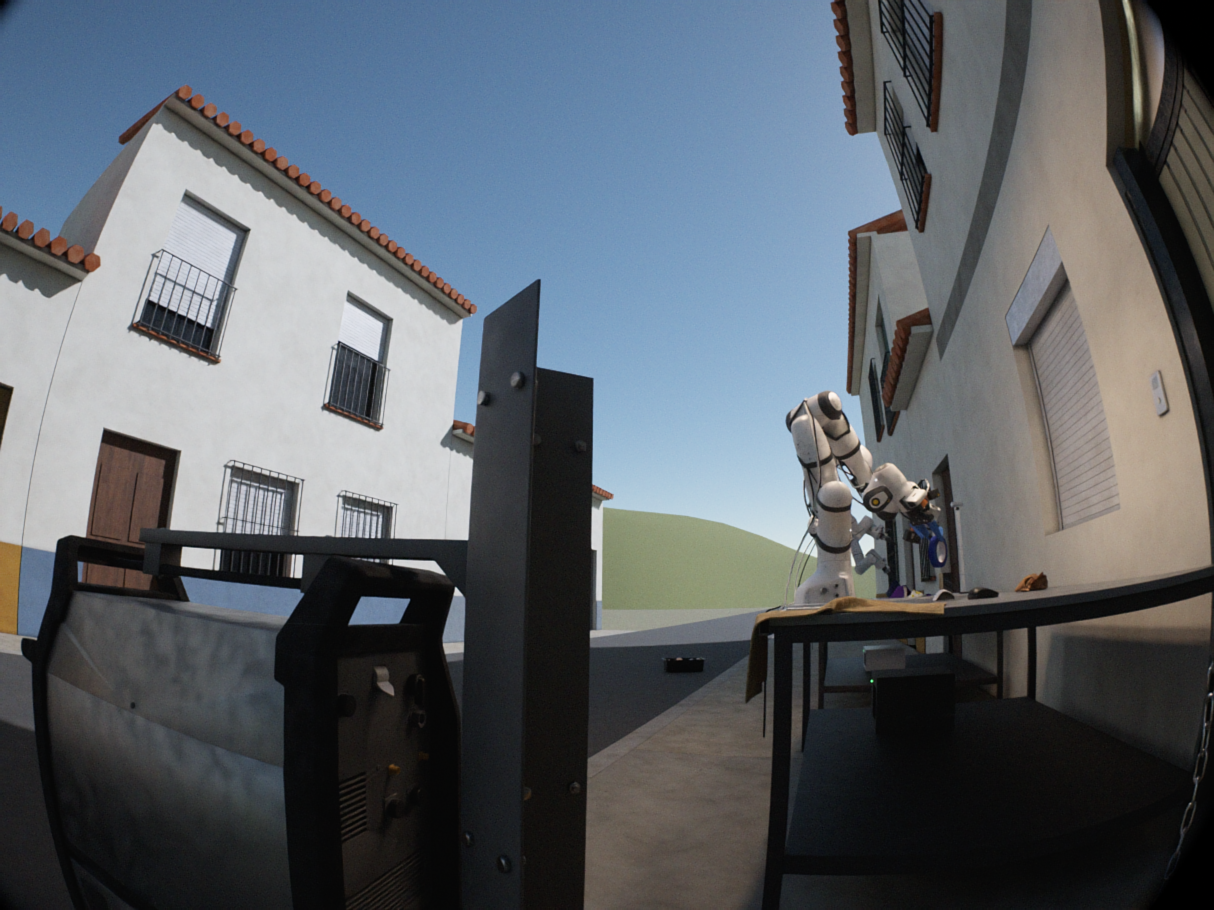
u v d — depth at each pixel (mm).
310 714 472
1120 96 1044
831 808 1296
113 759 512
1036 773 1191
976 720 1971
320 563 652
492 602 510
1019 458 2868
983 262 3039
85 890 478
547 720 659
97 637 582
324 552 650
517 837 421
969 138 2688
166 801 480
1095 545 1861
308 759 451
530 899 590
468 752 502
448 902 656
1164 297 1148
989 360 3267
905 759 1631
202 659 533
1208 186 737
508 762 449
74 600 623
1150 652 1286
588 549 735
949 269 3892
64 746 540
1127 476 1559
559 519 727
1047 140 1702
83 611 609
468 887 465
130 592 756
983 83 2175
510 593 489
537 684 665
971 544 4109
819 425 1770
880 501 1821
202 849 456
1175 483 1194
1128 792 792
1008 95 1929
